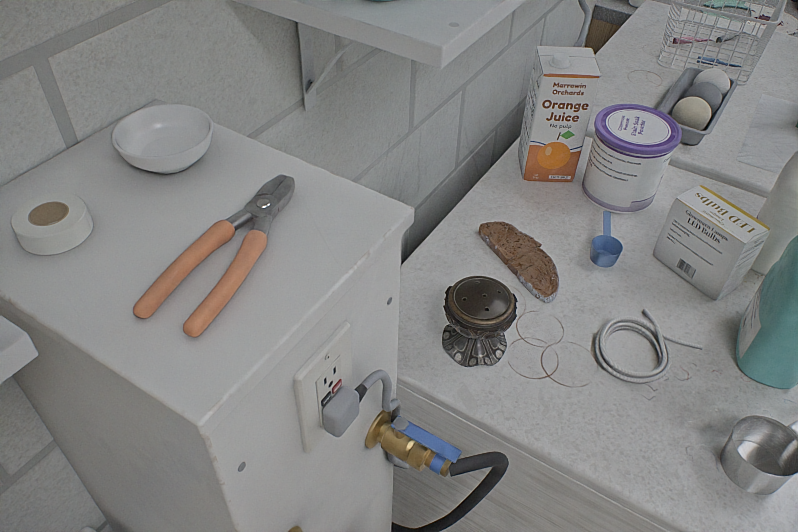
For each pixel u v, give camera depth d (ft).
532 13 4.902
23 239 1.633
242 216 1.725
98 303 1.554
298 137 2.997
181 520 2.051
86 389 1.729
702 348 3.056
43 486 2.494
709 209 3.158
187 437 1.492
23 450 2.334
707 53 5.110
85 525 2.805
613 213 3.724
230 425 1.493
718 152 4.173
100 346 1.466
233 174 1.915
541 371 2.940
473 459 2.306
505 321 2.777
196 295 1.580
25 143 1.877
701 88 4.301
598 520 2.726
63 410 2.033
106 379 1.570
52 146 1.954
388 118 3.652
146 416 1.572
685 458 2.656
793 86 4.784
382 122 3.612
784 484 2.587
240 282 1.582
